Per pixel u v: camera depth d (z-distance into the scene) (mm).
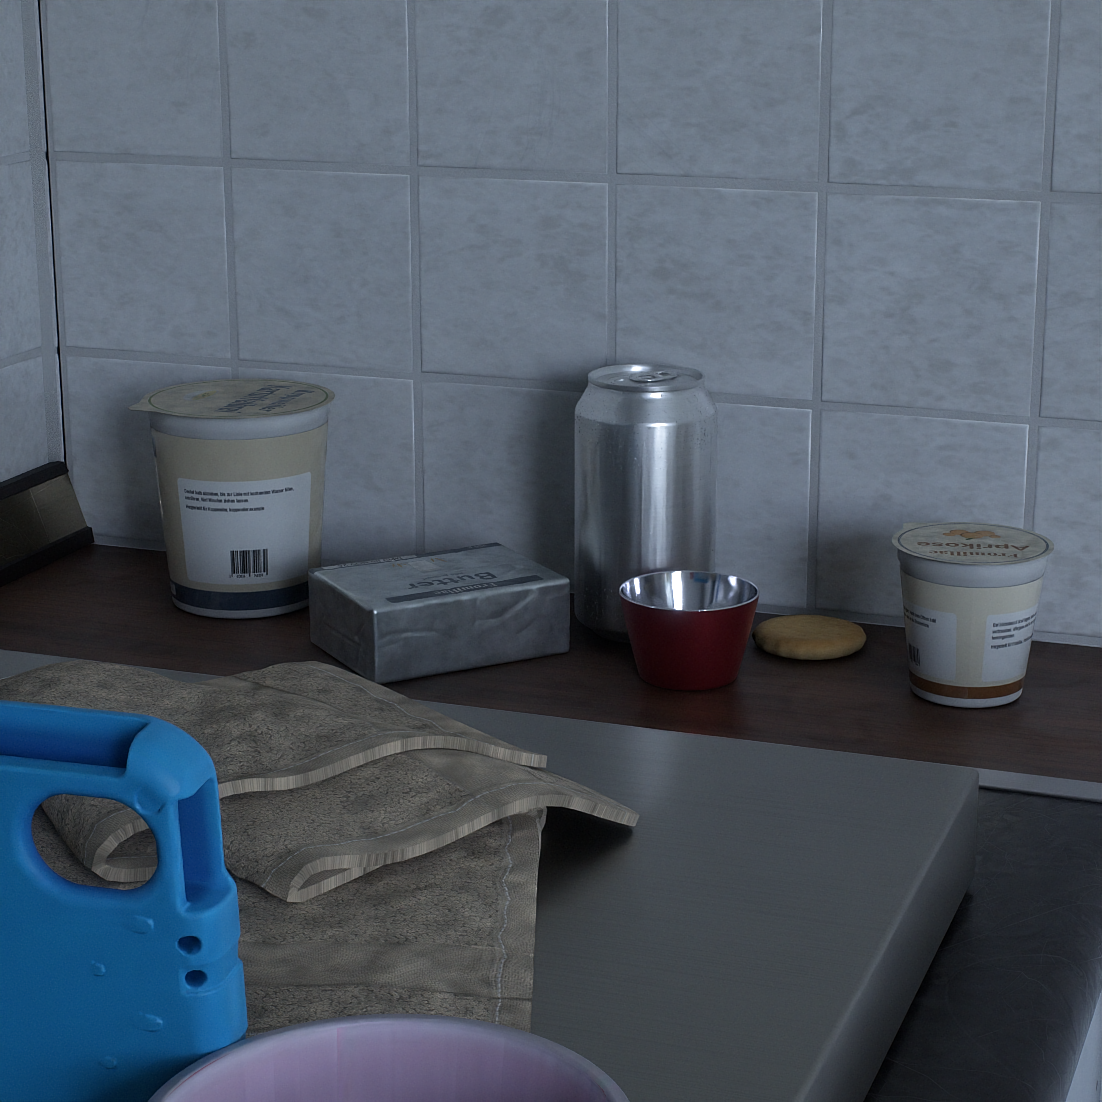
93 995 450
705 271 1117
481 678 1052
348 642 1061
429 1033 460
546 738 851
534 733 856
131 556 1246
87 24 1197
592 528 1087
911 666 1025
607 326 1142
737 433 1132
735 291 1115
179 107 1191
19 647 1096
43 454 1259
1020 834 876
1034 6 1036
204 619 1138
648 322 1133
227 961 448
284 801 737
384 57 1146
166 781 430
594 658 1079
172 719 790
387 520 1208
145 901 439
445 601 1048
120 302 1230
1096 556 1087
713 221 1110
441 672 1056
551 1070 448
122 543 1268
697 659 1026
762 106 1088
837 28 1067
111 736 442
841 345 1103
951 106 1059
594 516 1084
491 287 1157
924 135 1066
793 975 665
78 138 1215
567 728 861
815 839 760
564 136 1125
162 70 1189
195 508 1121
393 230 1167
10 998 456
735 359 1123
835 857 746
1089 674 1056
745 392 1125
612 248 1131
